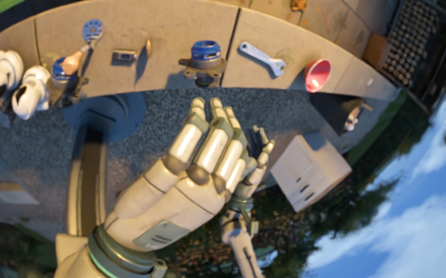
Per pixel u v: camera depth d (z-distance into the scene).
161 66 0.388
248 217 0.323
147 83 0.402
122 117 0.760
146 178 0.095
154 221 0.097
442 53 0.828
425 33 0.869
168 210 0.100
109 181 1.228
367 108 1.100
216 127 0.130
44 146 0.681
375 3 1.057
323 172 1.699
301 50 0.531
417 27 0.953
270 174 2.671
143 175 0.098
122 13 0.252
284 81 0.611
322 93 1.343
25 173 0.651
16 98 0.131
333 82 0.760
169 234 0.106
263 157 0.368
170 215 0.101
